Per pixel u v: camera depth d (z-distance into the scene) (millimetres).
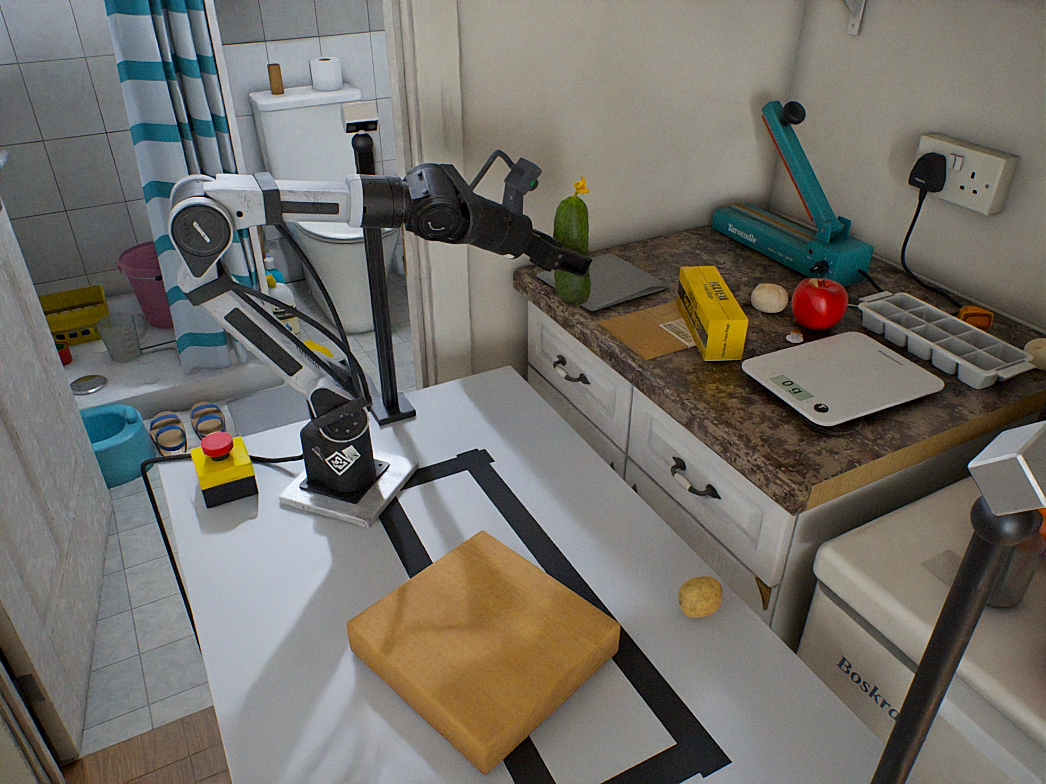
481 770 749
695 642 884
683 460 1138
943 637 448
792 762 766
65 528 1813
